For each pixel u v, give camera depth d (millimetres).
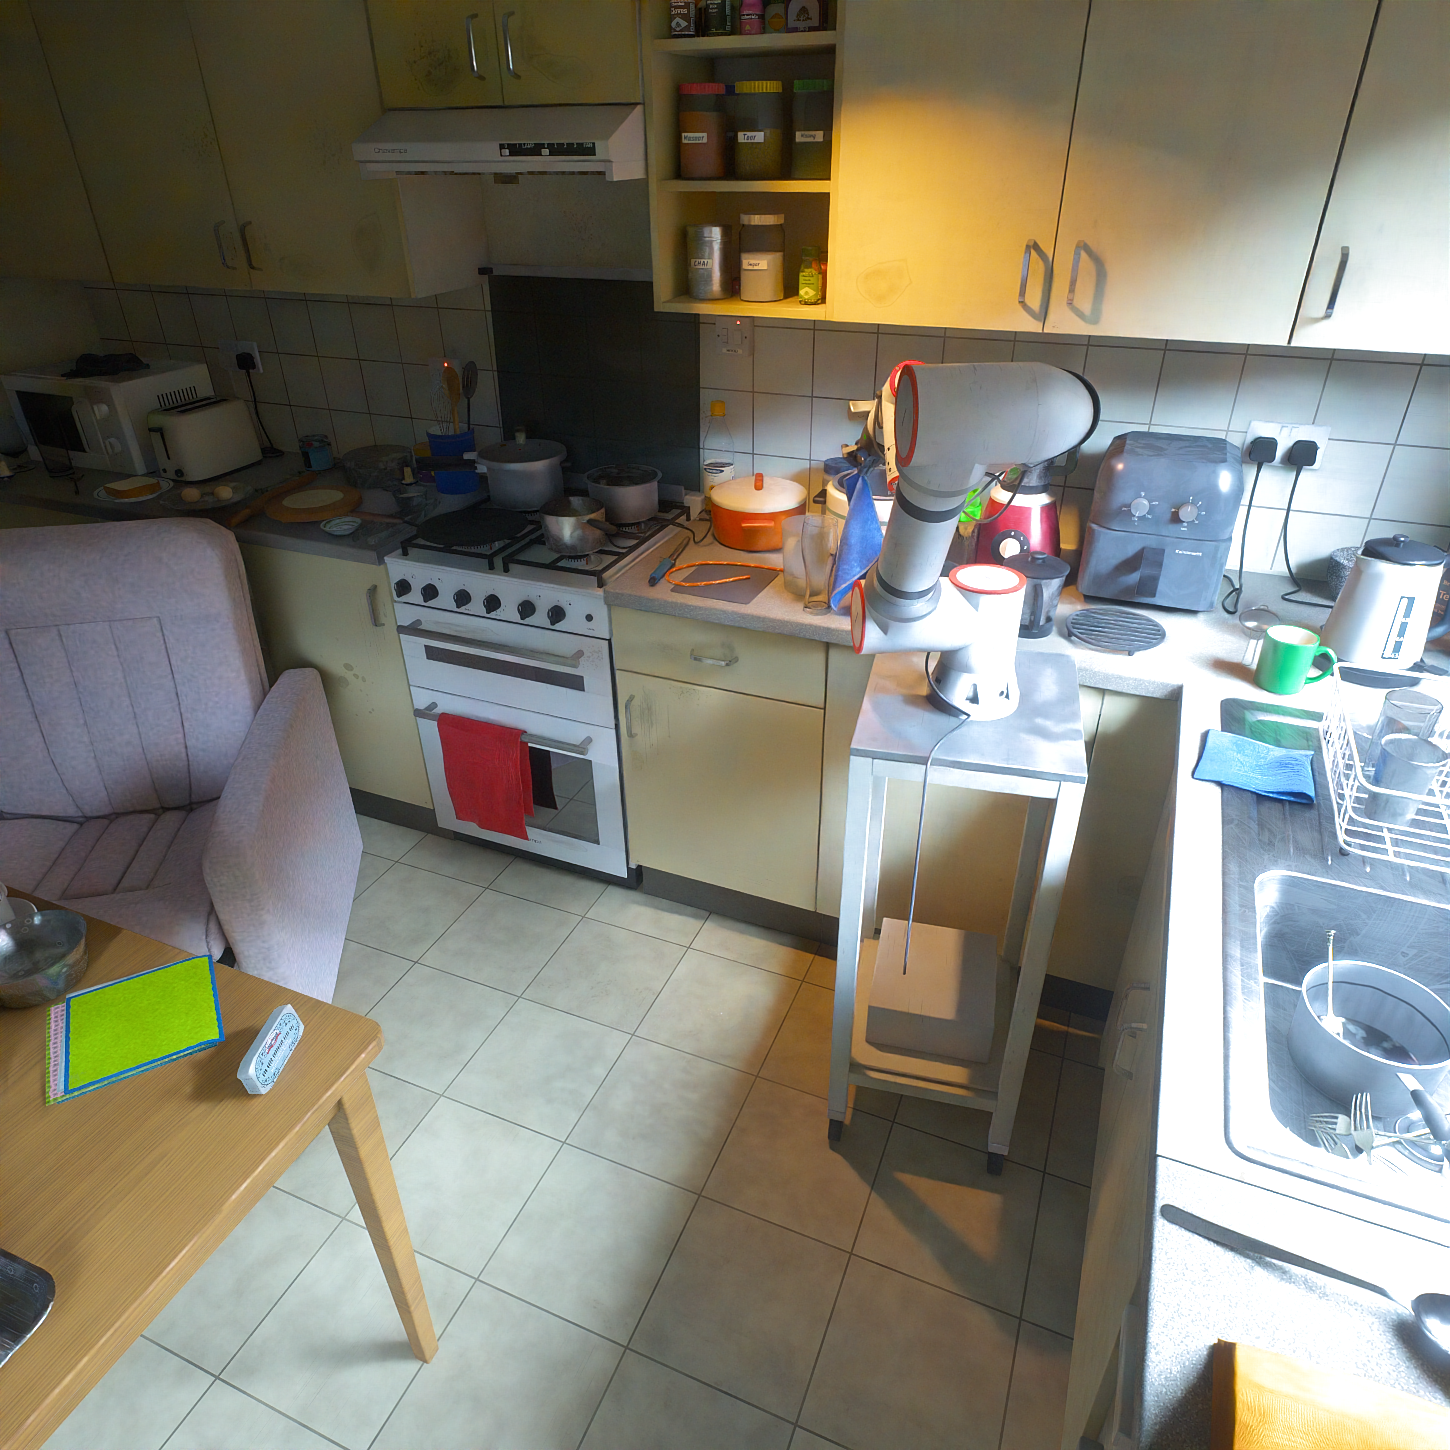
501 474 2452
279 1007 1261
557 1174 1935
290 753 2204
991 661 1537
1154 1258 850
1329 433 1964
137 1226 1058
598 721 2318
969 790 2019
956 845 2097
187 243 2446
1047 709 1599
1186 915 1217
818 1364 1631
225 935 1960
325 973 2296
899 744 1514
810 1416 1566
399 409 2833
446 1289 1745
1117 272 1703
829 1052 2181
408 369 2755
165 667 2223
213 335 2970
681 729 2240
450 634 2305
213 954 1948
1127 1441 978
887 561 1392
